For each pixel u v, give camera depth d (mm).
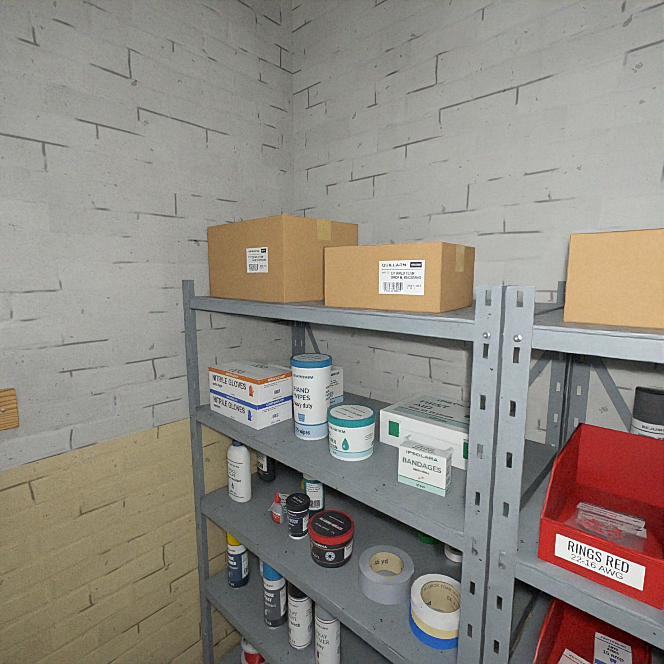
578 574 532
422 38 1058
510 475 556
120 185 1021
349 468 828
